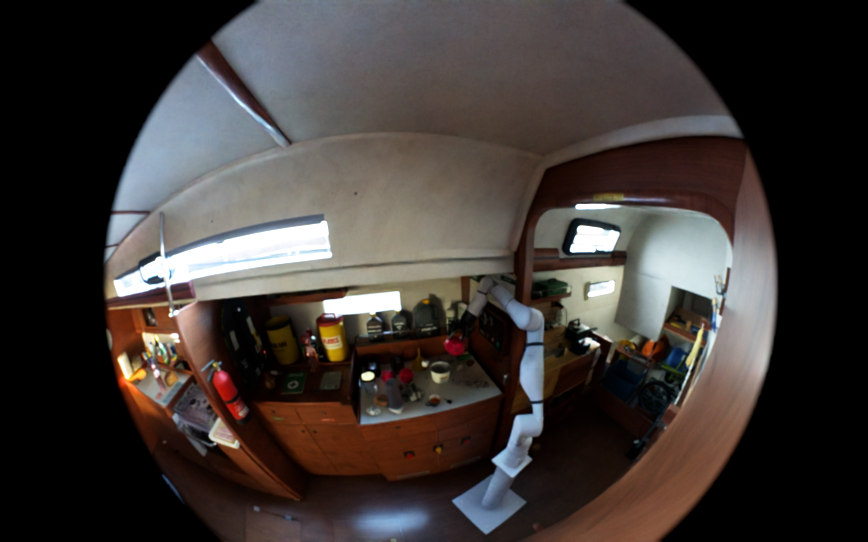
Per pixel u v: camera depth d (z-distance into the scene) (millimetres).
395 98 307
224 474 451
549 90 248
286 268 665
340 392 979
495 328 1121
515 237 864
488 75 238
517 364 1006
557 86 228
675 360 1225
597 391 1634
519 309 773
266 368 1059
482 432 1142
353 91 257
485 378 1234
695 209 178
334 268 729
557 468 1062
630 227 1122
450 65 216
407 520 768
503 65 204
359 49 150
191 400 533
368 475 1132
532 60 176
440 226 774
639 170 308
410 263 816
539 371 654
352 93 262
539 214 768
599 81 166
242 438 535
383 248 762
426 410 991
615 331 2193
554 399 1692
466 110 368
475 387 1147
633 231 1184
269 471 594
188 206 312
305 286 706
